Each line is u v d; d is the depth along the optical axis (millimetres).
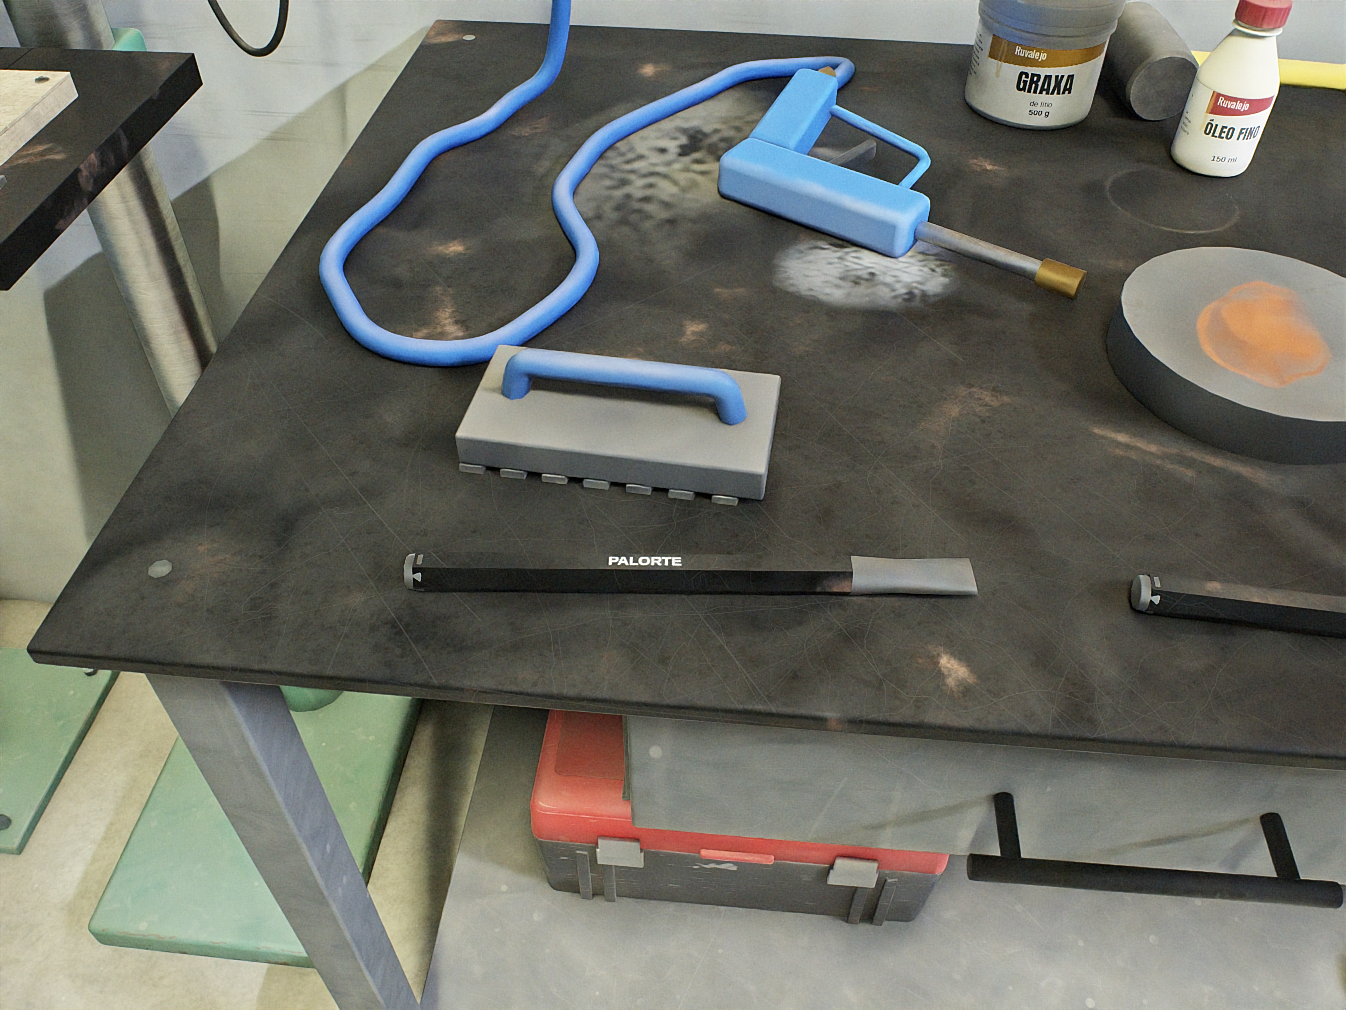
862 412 566
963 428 558
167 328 1017
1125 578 486
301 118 1027
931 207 719
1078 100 791
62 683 1494
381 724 1420
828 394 577
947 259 673
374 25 958
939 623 466
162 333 1020
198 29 973
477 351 582
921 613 470
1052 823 530
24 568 1568
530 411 526
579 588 467
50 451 1387
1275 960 1078
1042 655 455
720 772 524
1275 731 428
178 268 993
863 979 1063
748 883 1064
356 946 729
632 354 599
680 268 662
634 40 912
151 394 1300
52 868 1321
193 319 1029
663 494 521
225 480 524
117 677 1524
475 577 466
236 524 503
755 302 637
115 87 748
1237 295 596
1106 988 1058
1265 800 500
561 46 788
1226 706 437
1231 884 479
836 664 450
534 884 1130
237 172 1075
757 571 466
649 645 456
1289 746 423
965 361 599
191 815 1322
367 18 954
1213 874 483
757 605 472
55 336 1248
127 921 1225
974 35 918
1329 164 773
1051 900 1123
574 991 1052
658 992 1052
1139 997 1052
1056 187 741
